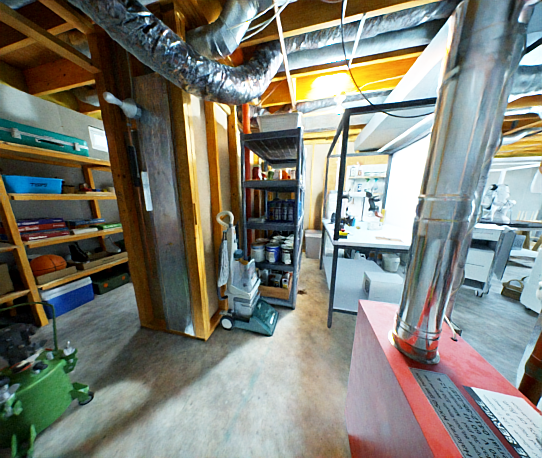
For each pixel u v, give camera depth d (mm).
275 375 1117
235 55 1379
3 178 1355
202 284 1294
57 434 837
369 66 1649
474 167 356
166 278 1341
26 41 1166
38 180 1502
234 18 947
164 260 1309
